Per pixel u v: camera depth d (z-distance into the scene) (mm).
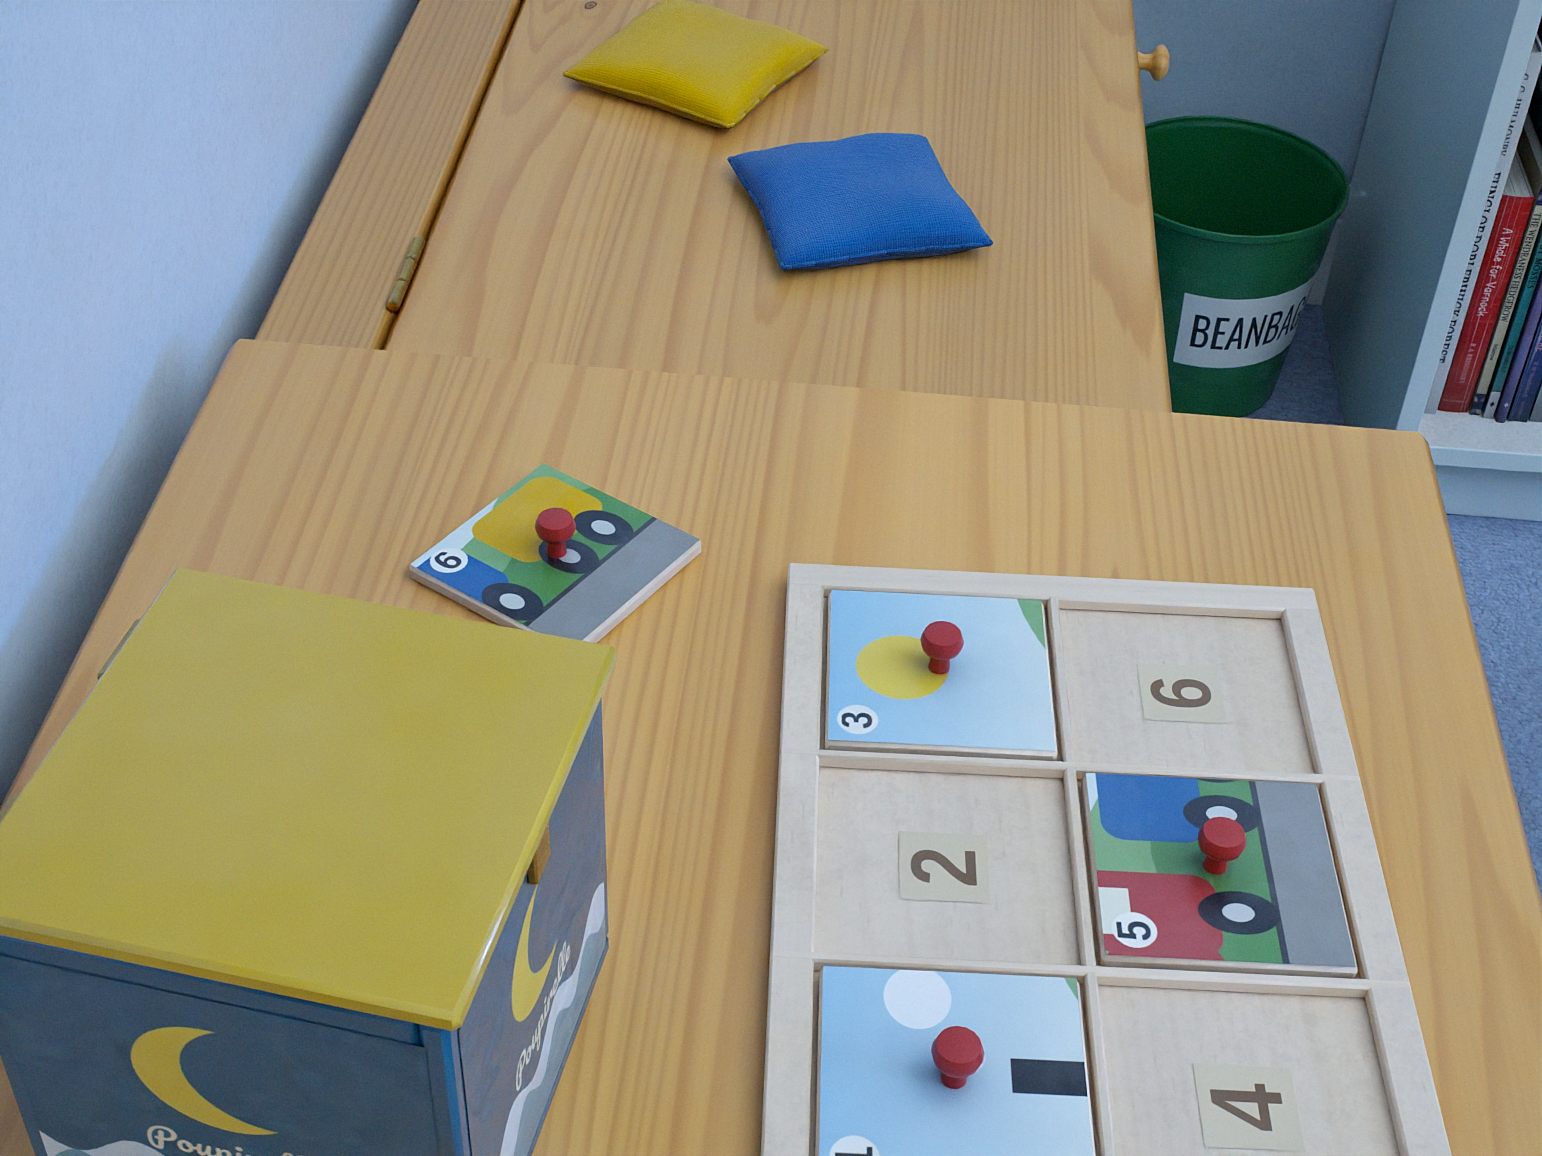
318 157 1148
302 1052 514
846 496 852
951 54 1229
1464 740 758
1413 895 701
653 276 1038
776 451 873
